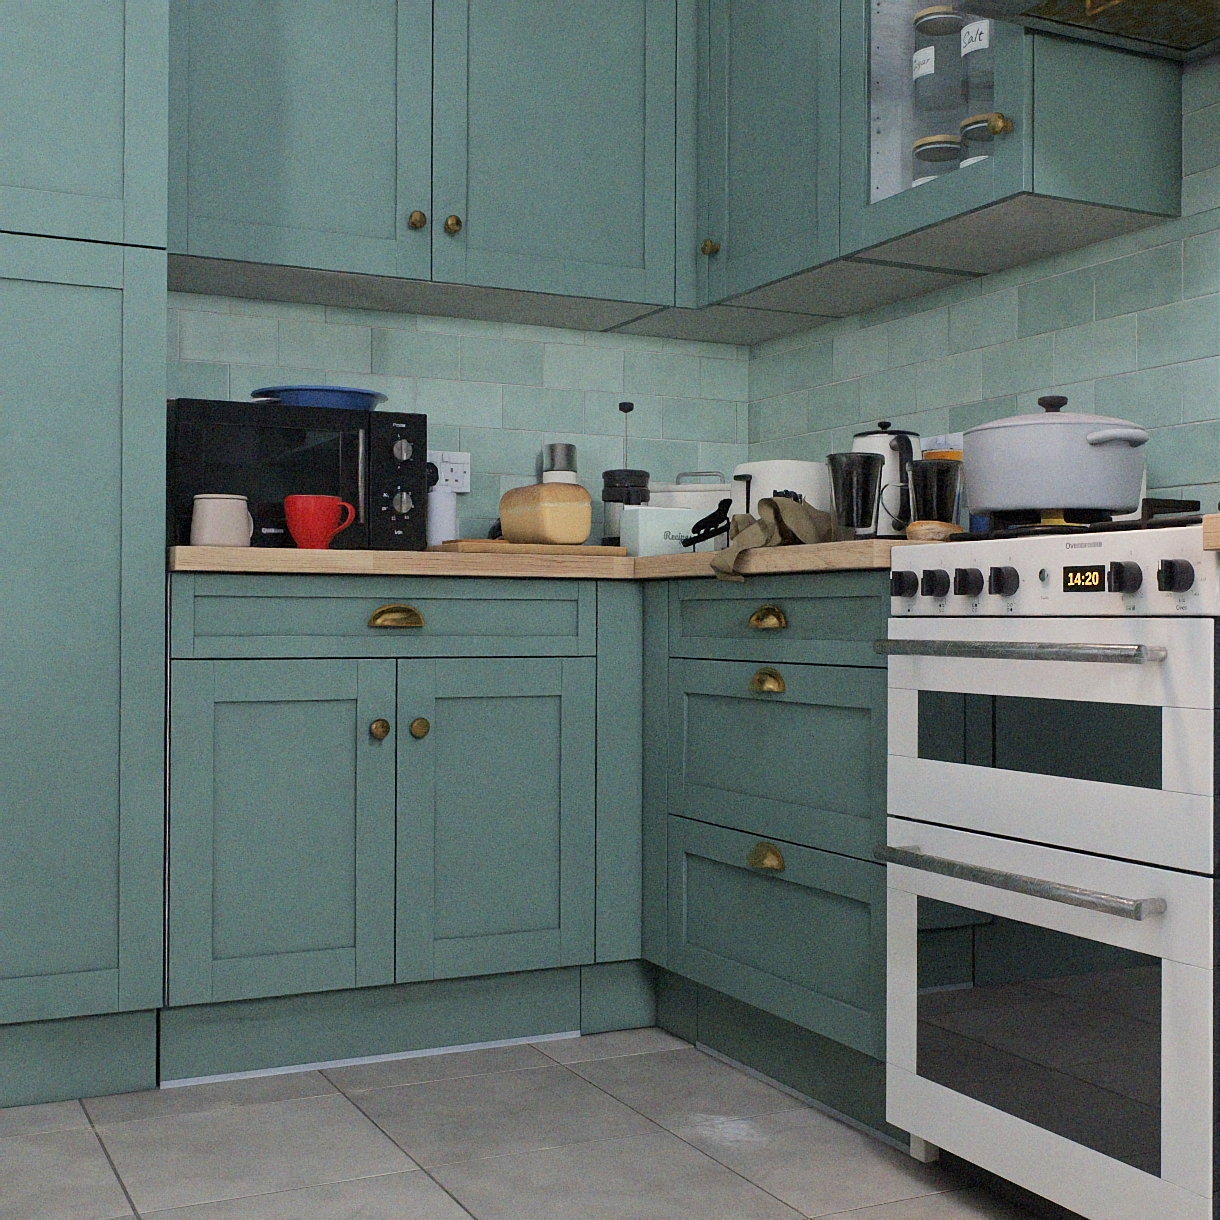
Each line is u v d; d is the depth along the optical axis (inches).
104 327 100.64
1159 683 70.49
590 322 137.01
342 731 107.49
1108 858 75.11
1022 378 113.71
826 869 95.52
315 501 106.74
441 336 134.44
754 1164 90.29
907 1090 86.85
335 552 105.38
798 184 117.50
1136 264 103.78
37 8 98.92
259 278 119.91
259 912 104.92
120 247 100.80
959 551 83.51
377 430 114.63
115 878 100.83
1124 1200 72.18
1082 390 108.19
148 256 101.57
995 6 90.39
